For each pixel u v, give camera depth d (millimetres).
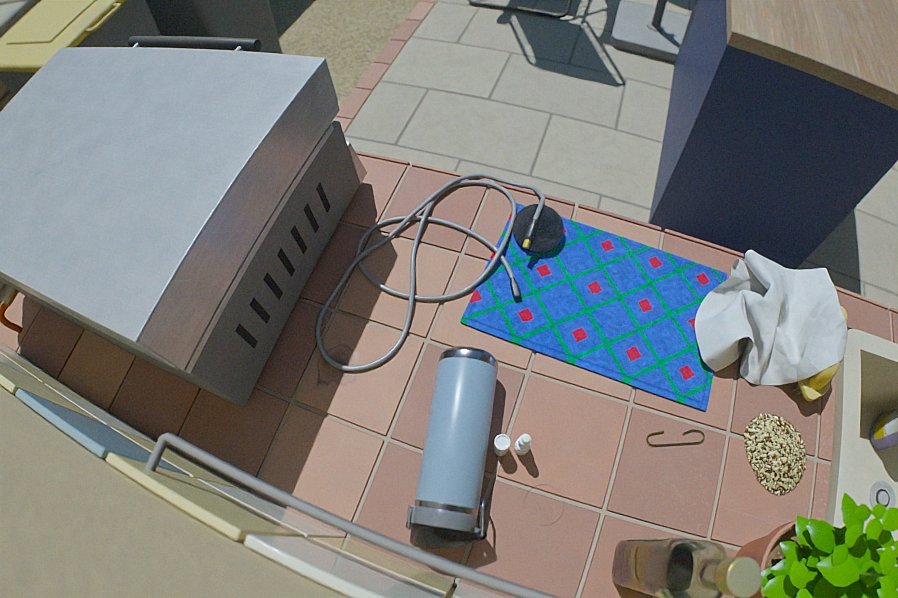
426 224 809
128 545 200
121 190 527
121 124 587
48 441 309
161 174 530
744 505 579
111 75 651
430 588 427
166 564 204
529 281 745
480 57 2328
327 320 745
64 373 735
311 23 2612
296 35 2566
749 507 577
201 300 519
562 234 762
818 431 613
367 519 613
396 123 2145
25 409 369
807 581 386
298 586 284
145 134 569
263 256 616
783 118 1108
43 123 621
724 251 755
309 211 693
